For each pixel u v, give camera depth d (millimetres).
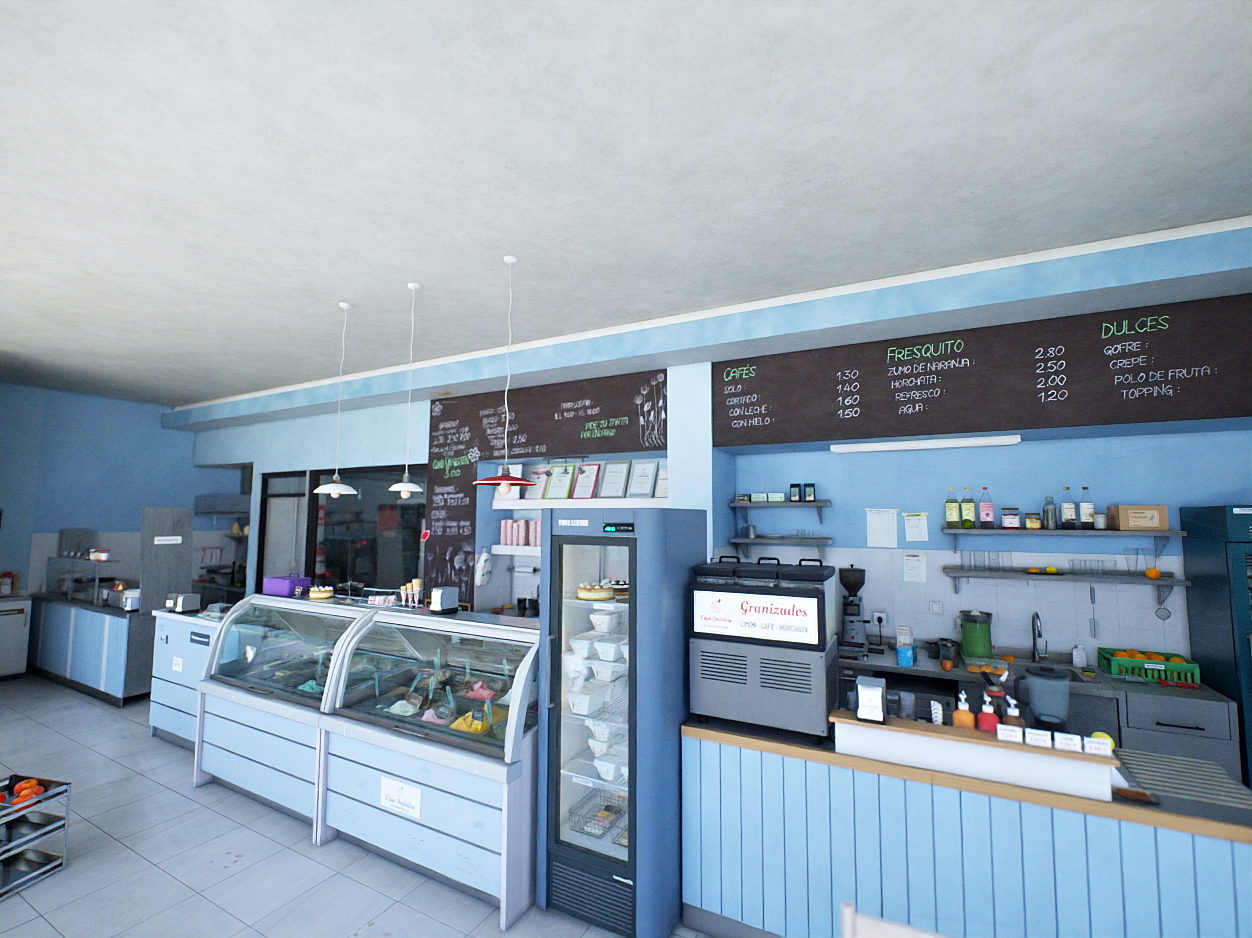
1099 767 1900
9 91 2018
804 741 2412
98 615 5662
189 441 8182
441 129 2247
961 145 2321
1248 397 2974
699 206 2804
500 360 4953
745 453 4806
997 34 1778
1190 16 1694
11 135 2257
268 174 2541
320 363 5720
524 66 1928
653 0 1676
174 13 1710
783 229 3023
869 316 3524
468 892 2728
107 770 3993
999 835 1996
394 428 6187
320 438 6809
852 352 3971
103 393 7140
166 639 4575
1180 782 2002
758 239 3134
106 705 5364
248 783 3524
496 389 5457
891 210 2824
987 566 3986
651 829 2378
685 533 2769
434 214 2887
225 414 7082
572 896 2526
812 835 2291
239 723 3616
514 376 4949
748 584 2845
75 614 5935
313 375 6210
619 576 3215
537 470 5884
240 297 3985
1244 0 1633
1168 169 2454
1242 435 3418
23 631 6191
